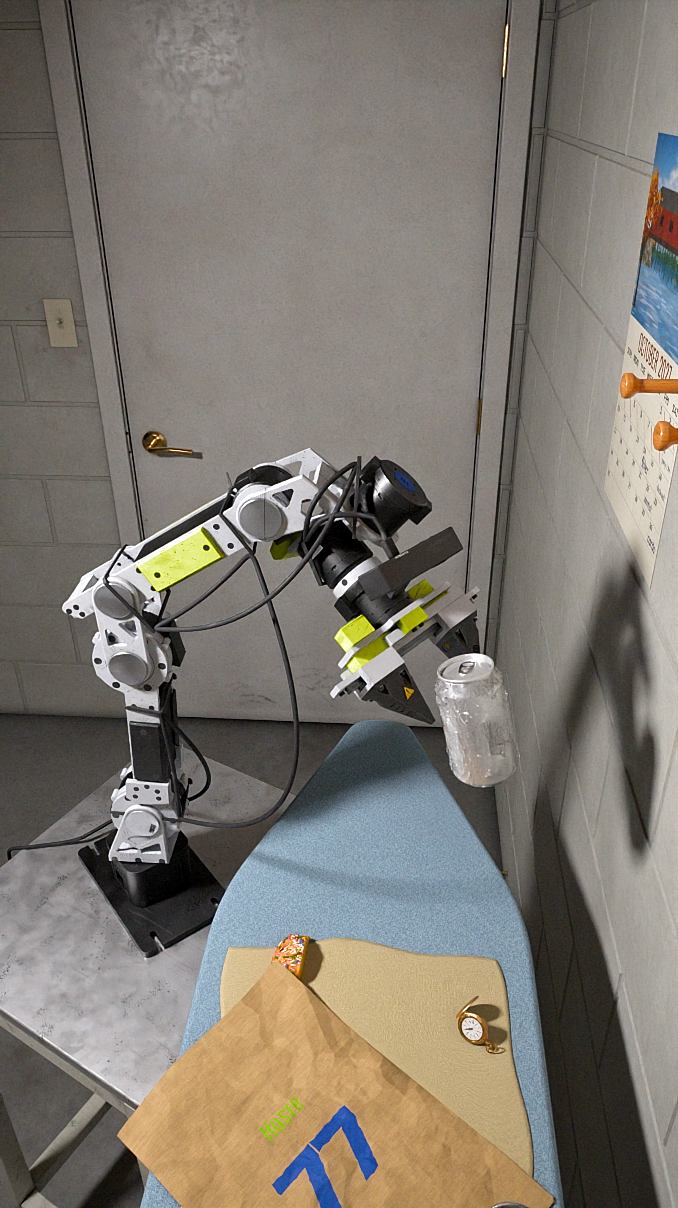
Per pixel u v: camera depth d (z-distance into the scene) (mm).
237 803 1292
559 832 1454
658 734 913
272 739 2672
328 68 1836
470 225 1968
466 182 1925
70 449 2316
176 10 1805
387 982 947
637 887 975
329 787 1212
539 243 1906
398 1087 846
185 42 1833
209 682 2677
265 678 2652
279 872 1082
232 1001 929
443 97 1846
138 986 1031
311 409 2214
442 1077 856
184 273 2070
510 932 1002
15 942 1086
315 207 1974
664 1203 846
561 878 1424
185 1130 813
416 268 2023
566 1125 1324
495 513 2301
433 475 2278
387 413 2204
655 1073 888
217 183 1965
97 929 1102
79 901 1140
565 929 1378
